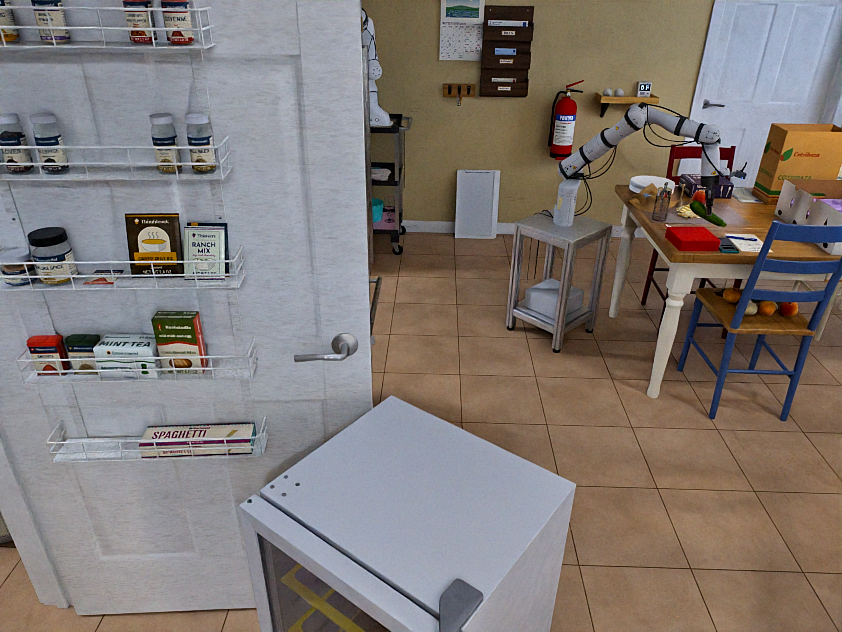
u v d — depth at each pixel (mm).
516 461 1298
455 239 4668
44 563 1837
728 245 2594
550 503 1196
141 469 1646
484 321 3576
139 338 1410
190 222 1332
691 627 1914
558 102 4203
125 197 1291
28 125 1214
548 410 2856
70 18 1127
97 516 1720
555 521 1204
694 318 2993
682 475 2497
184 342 1383
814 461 2583
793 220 2819
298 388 1548
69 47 1067
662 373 2881
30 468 1617
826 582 2065
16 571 2052
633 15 4038
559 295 3141
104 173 1209
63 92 1189
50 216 1303
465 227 4664
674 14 4029
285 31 1159
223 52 1169
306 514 1163
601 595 2008
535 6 4027
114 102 1200
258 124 1239
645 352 3309
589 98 4292
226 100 1214
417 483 1238
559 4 4018
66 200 1289
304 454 1655
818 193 3068
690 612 1960
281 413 1587
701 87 4225
